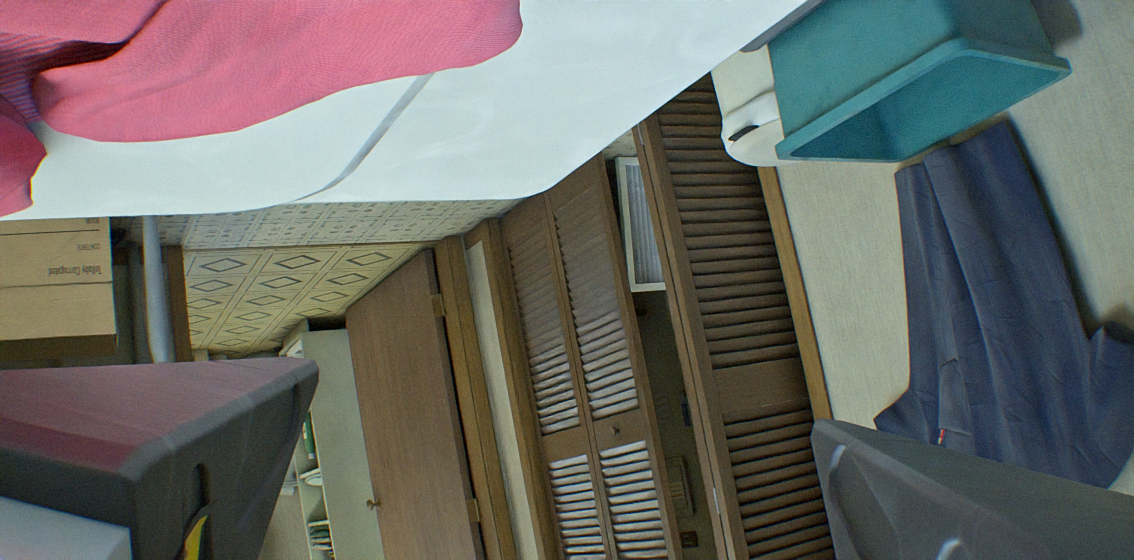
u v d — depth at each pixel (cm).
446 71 24.9
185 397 8.0
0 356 260.4
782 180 227.9
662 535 282.7
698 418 214.2
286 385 10.1
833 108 154.7
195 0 13.6
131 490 5.8
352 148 23.4
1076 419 153.5
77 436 6.0
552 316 333.9
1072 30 156.1
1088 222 156.4
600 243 307.1
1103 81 151.4
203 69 15.7
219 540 7.8
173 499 6.6
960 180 168.6
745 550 205.0
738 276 226.1
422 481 396.7
